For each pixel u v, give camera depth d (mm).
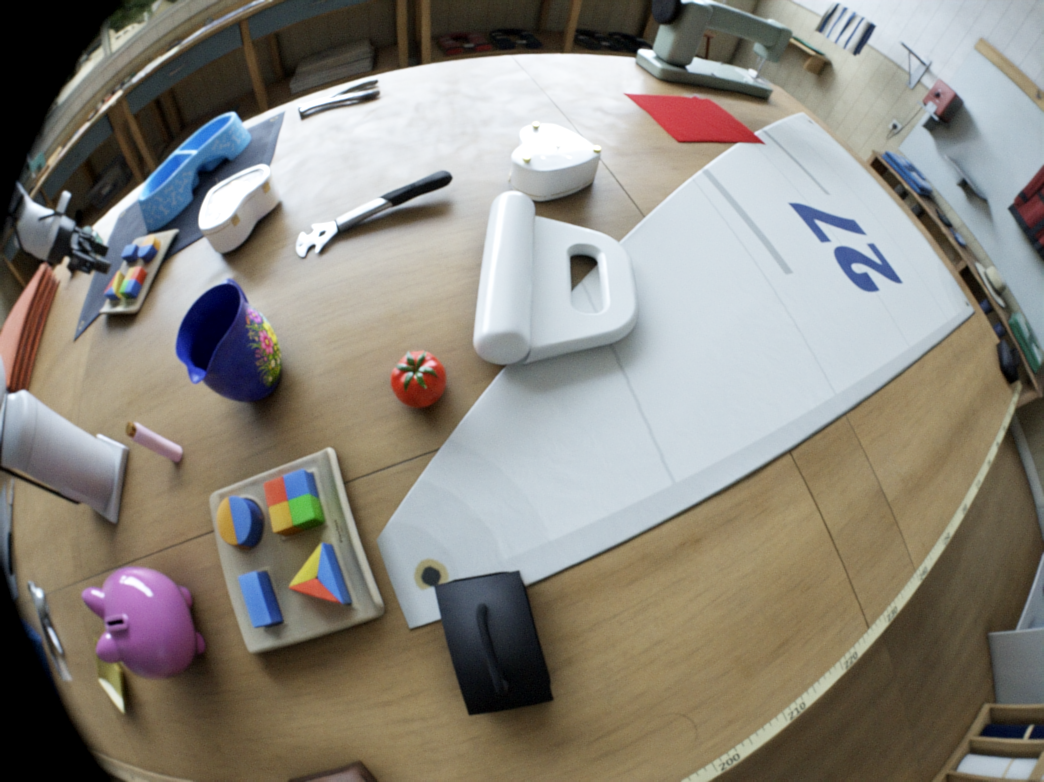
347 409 349
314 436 329
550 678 294
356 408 352
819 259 634
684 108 782
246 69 1022
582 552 349
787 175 758
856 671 908
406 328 401
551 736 268
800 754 762
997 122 1070
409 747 229
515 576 295
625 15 2003
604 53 1874
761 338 510
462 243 466
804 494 428
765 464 430
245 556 245
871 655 939
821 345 537
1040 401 1442
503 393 396
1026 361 1322
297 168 469
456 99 626
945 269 848
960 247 1570
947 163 1554
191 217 378
